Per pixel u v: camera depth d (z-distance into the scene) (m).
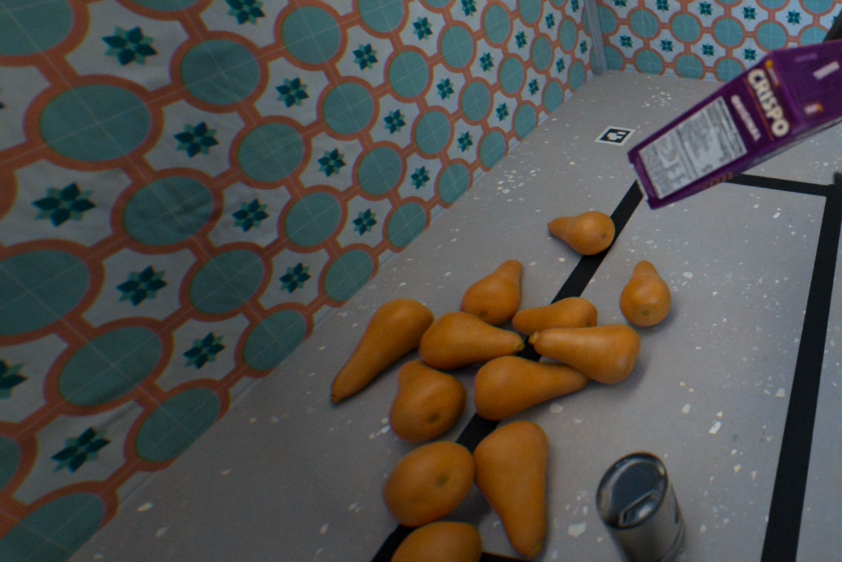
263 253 0.616
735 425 0.616
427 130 0.829
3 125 0.417
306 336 0.678
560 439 0.593
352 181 0.715
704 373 0.668
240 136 0.579
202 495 0.530
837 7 1.180
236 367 0.602
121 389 0.506
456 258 0.802
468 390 0.634
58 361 0.462
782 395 0.650
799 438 0.608
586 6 1.236
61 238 0.455
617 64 1.334
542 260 0.808
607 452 0.584
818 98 0.400
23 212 0.432
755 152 0.409
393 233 0.790
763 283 0.794
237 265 0.591
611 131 1.111
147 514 0.515
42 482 0.462
